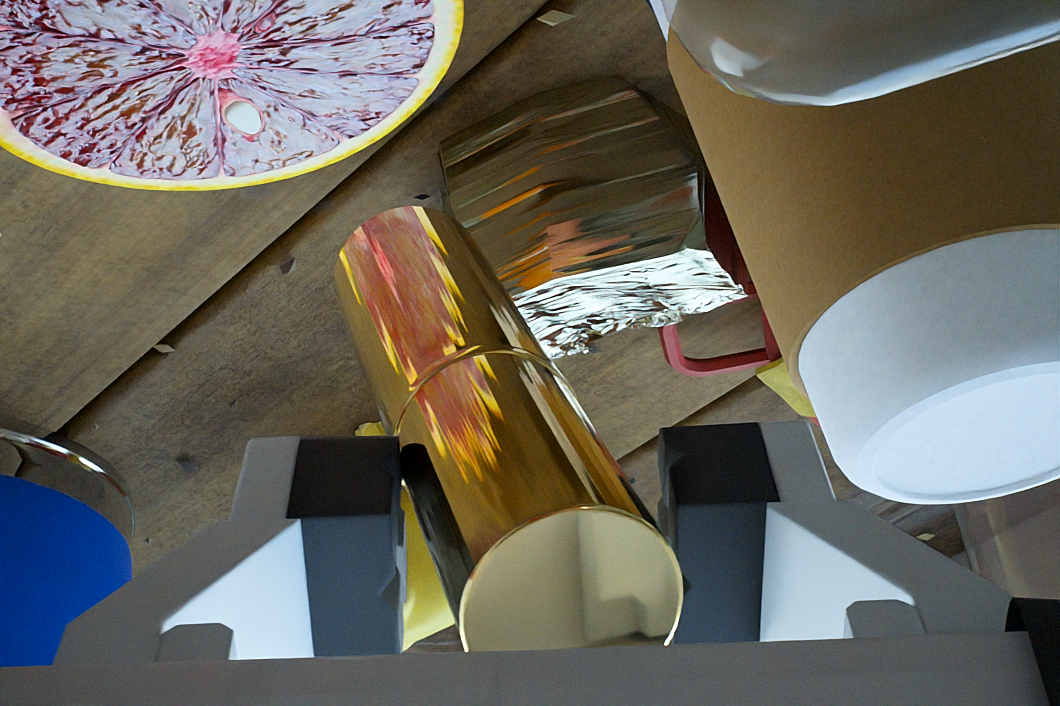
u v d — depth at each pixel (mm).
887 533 149
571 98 317
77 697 117
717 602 160
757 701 116
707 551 157
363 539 155
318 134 270
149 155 265
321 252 353
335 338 380
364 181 336
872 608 138
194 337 374
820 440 444
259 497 157
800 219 224
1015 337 206
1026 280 209
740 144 236
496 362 170
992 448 227
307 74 256
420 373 175
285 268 353
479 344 175
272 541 150
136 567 462
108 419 398
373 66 258
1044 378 211
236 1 237
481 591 142
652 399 417
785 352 232
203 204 336
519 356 173
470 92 317
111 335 369
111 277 352
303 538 155
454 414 163
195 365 383
